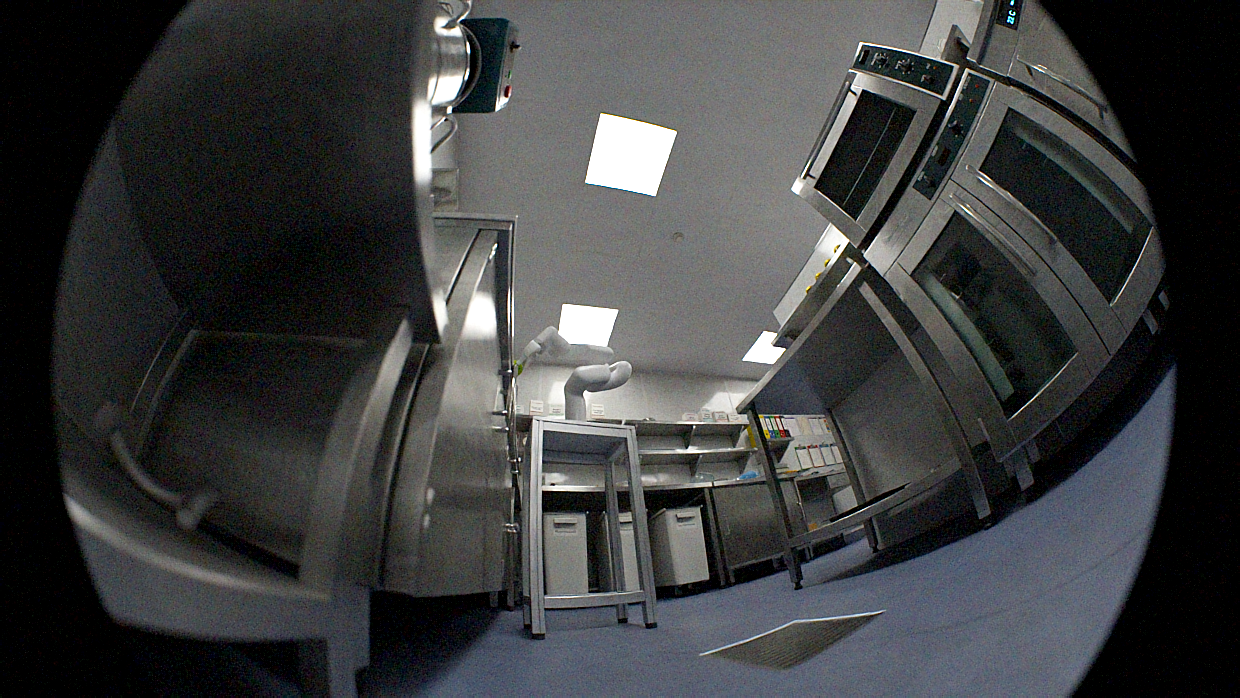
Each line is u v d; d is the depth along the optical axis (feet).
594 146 6.347
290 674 0.368
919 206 1.867
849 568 3.161
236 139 0.346
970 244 1.909
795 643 1.164
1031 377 1.484
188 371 0.746
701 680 0.993
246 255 0.693
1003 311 1.882
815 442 13.040
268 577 0.347
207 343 0.896
